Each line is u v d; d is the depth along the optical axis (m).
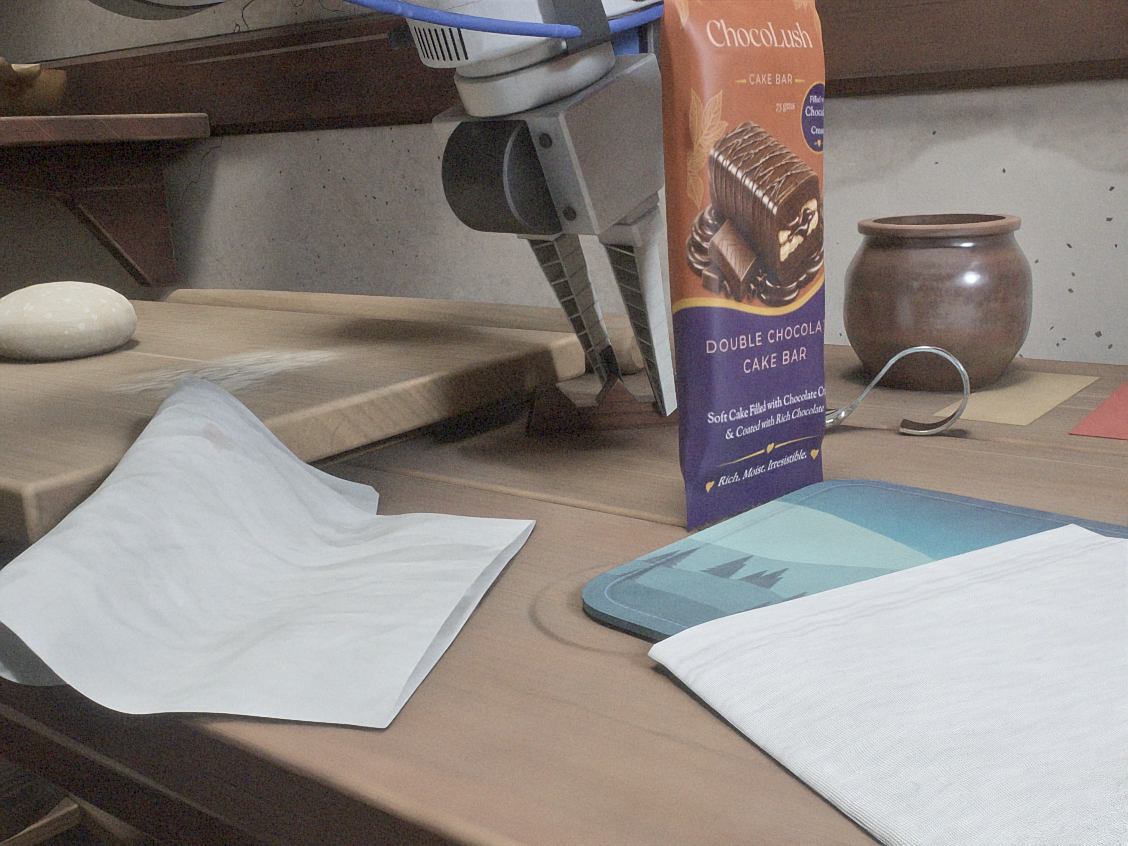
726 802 0.251
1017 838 0.223
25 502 0.393
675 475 0.490
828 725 0.268
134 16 0.477
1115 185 0.684
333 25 1.021
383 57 0.990
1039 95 0.698
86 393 0.540
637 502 0.457
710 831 0.241
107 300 0.642
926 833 0.230
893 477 0.472
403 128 1.015
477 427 0.589
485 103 0.475
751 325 0.413
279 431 0.473
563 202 0.482
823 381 0.443
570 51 0.447
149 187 1.198
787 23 0.409
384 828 0.262
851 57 0.747
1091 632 0.305
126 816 0.424
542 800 0.255
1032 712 0.265
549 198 0.484
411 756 0.276
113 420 0.481
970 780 0.241
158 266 1.216
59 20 1.289
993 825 0.227
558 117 0.455
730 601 0.346
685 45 0.383
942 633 0.308
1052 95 0.694
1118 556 0.354
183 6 0.461
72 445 0.443
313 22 1.054
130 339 0.693
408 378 0.537
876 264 0.610
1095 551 0.360
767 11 0.404
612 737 0.280
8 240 1.460
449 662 0.325
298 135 1.097
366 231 1.071
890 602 0.330
